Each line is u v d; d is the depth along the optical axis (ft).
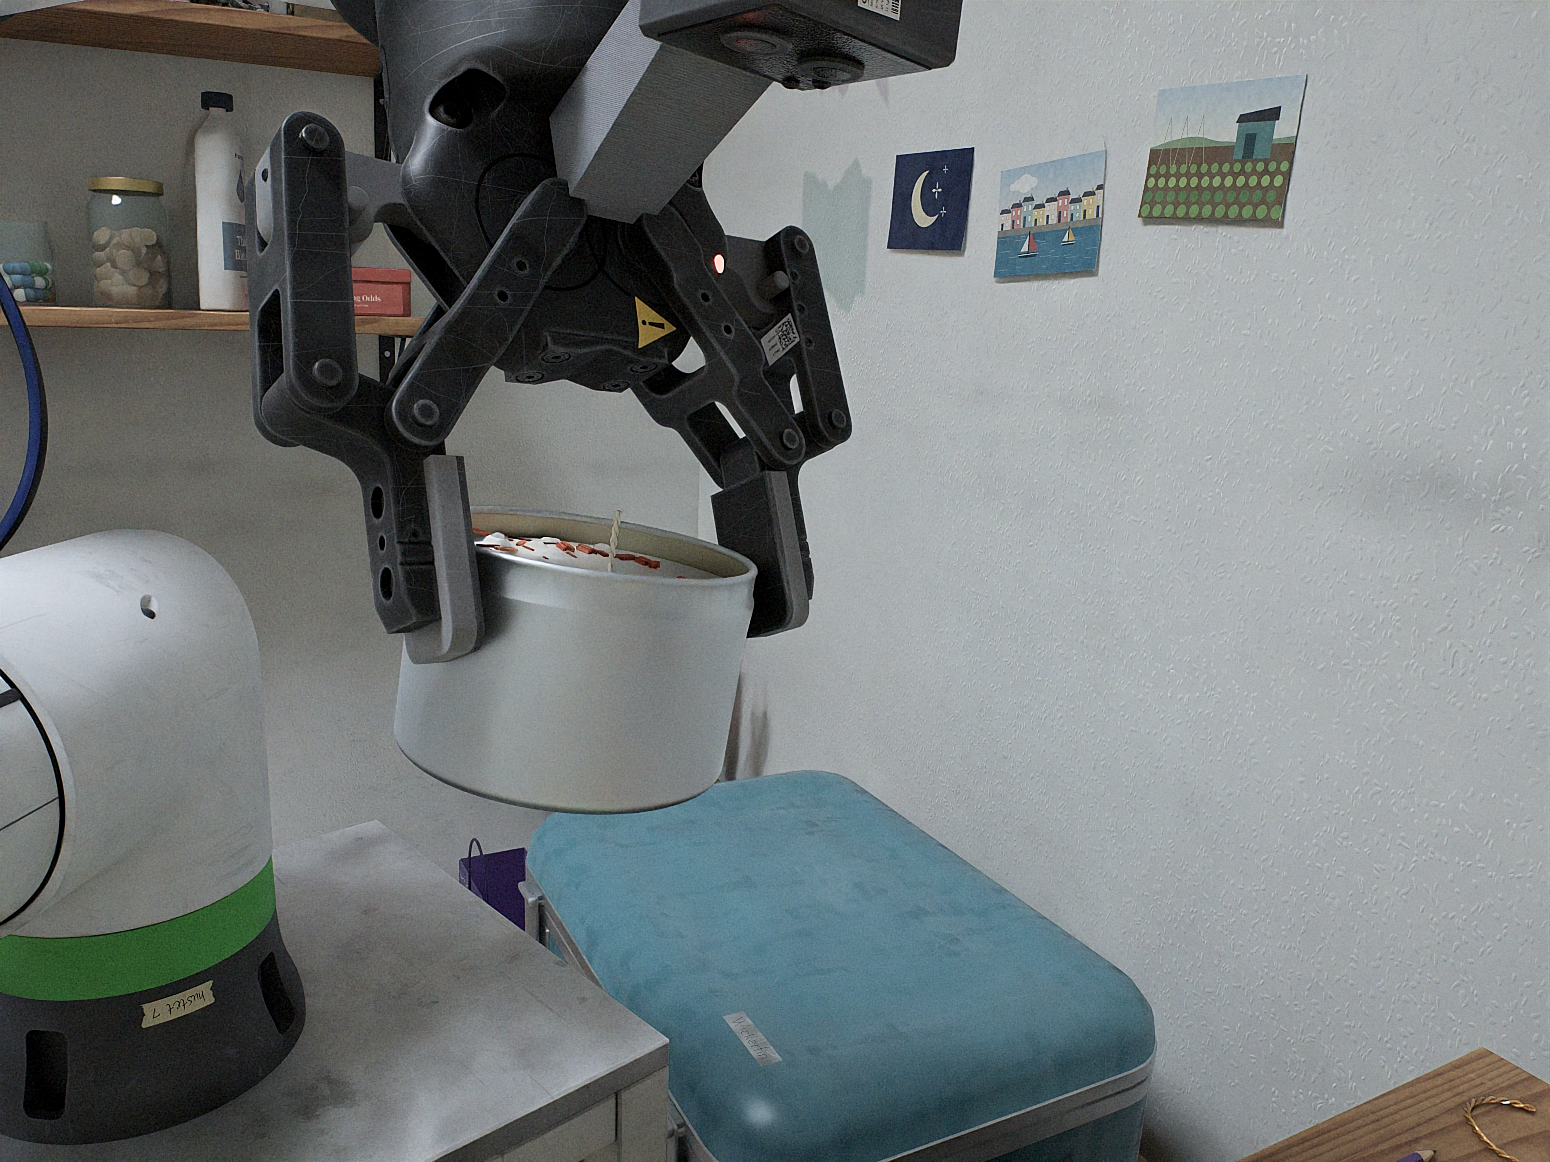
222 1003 1.660
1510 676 2.318
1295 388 2.747
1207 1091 3.127
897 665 4.431
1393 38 2.449
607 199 0.792
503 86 0.772
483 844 5.922
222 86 4.647
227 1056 1.656
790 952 2.832
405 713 0.781
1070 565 3.513
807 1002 2.632
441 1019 1.889
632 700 0.739
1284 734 2.838
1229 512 2.952
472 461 5.473
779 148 5.025
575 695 0.726
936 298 4.050
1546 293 2.203
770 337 0.958
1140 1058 2.642
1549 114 2.169
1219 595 2.999
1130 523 3.274
